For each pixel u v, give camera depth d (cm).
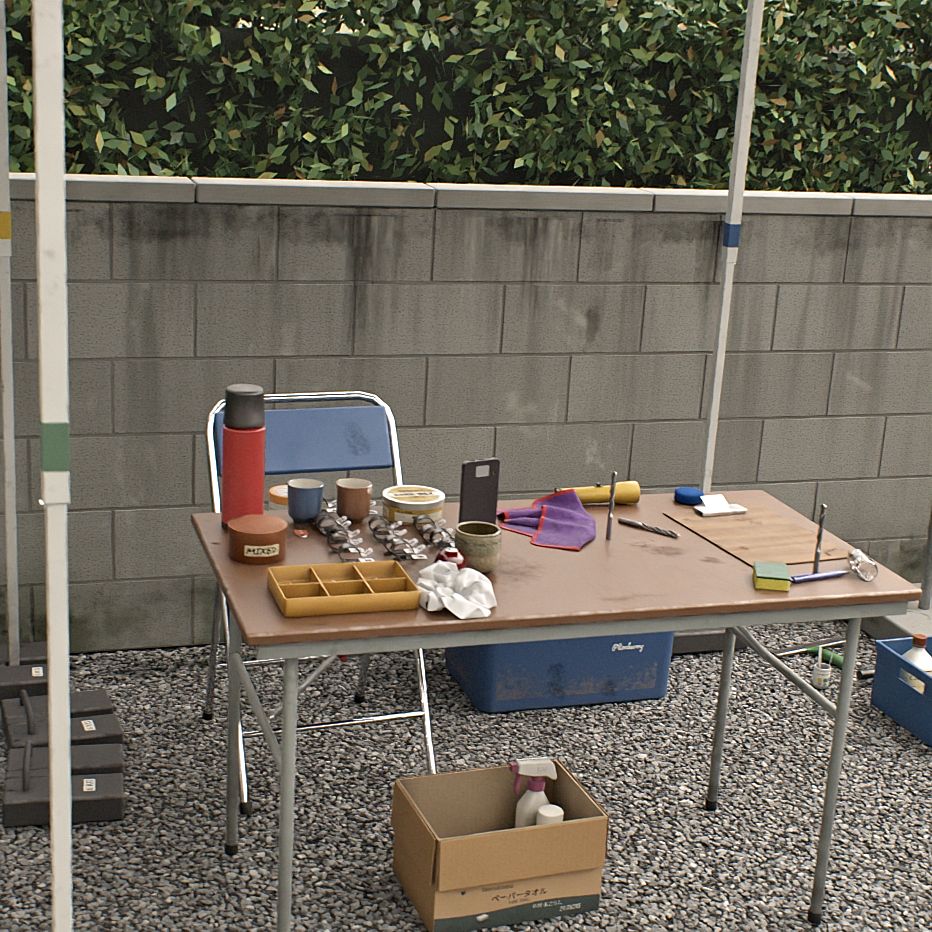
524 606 256.7
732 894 307.0
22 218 365.0
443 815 308.1
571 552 283.9
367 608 249.7
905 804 347.6
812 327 438.1
